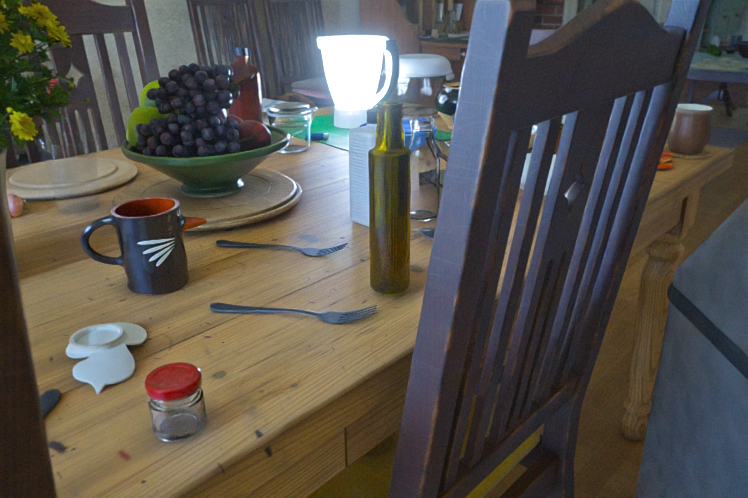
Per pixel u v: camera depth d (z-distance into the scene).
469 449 0.740
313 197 1.153
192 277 0.846
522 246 0.616
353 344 0.686
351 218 1.029
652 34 0.640
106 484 0.498
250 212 1.004
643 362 1.614
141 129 0.976
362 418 0.729
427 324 0.562
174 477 0.504
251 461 0.536
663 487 1.168
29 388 0.291
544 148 0.571
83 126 1.534
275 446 0.553
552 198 0.638
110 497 0.485
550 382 0.853
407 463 0.635
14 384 0.285
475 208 0.497
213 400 0.596
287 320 0.736
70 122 1.511
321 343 0.688
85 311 0.761
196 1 3.336
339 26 4.220
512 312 0.661
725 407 0.965
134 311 0.760
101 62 1.549
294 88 3.759
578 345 0.913
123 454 0.529
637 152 0.781
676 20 0.712
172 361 0.659
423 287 0.811
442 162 1.364
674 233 1.462
